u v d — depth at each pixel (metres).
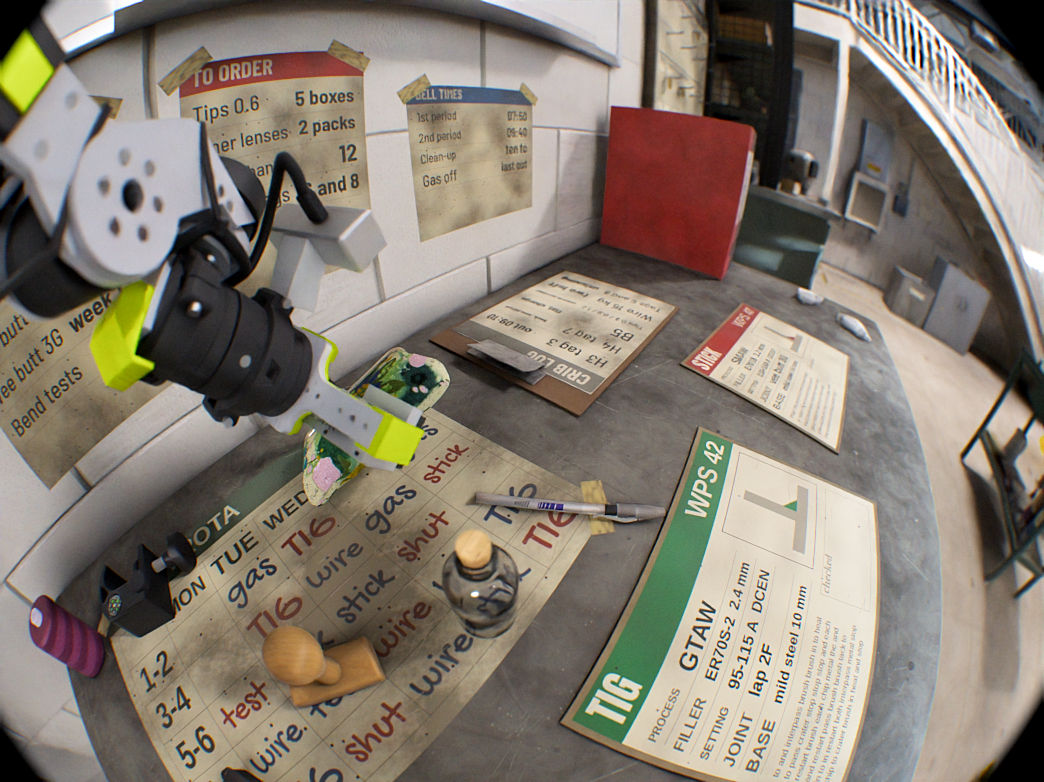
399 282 0.446
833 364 0.433
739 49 0.932
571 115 0.560
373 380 0.284
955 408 1.428
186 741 0.102
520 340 0.456
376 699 0.164
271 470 0.298
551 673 0.182
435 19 0.282
